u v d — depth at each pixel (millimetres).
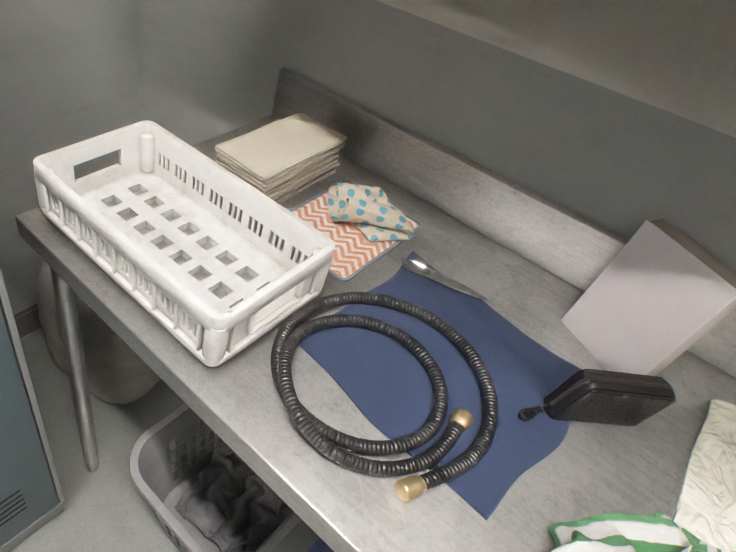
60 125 1365
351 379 654
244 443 584
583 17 686
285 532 1087
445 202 923
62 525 1339
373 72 938
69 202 710
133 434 1538
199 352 632
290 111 1085
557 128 766
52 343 1534
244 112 1216
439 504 552
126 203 841
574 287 825
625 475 598
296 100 1060
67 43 1245
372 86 952
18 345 835
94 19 1257
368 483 561
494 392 641
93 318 1313
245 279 763
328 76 1009
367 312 739
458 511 548
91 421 1266
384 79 929
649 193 719
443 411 614
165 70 1353
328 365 666
